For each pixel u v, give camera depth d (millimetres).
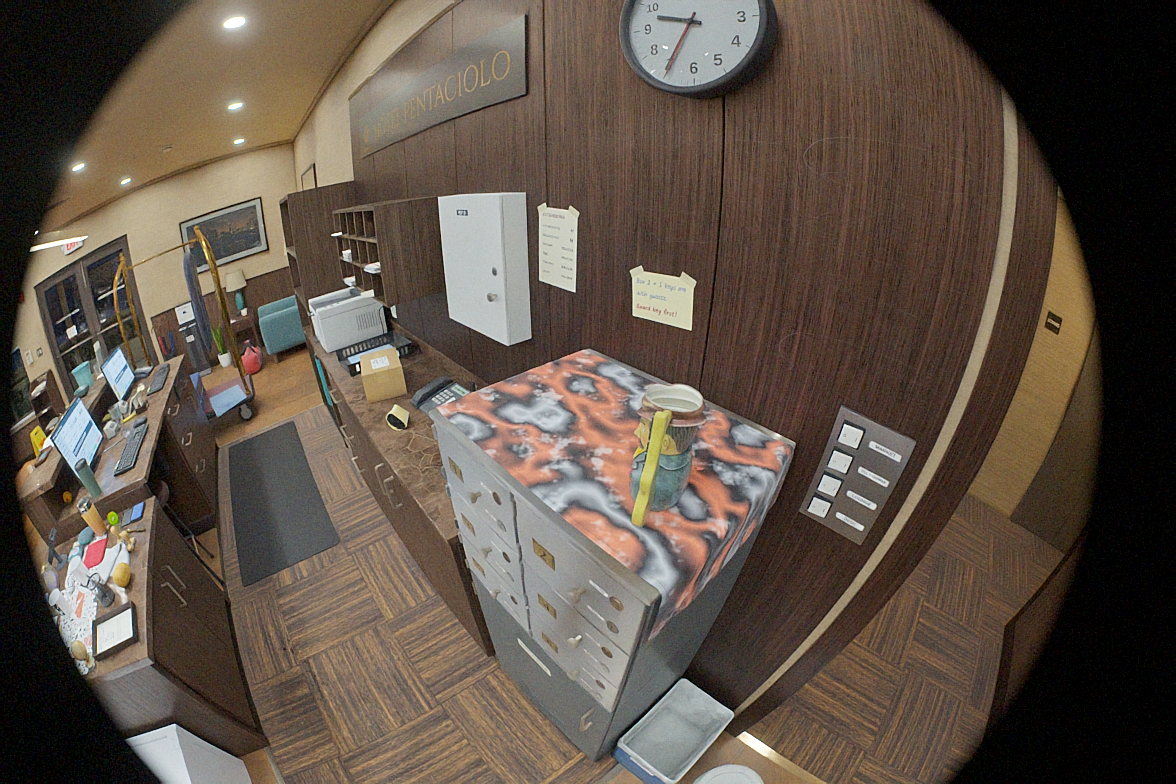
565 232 933
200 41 783
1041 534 1371
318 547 1964
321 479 2473
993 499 1790
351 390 1663
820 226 499
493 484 657
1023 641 762
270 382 3763
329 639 1493
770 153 507
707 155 592
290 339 4180
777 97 449
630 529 518
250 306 4381
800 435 653
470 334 1497
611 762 1092
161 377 1876
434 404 1494
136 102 916
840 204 458
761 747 1047
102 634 534
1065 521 1157
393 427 1398
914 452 481
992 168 241
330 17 1143
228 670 1046
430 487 1147
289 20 1014
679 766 1032
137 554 858
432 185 1345
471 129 1051
